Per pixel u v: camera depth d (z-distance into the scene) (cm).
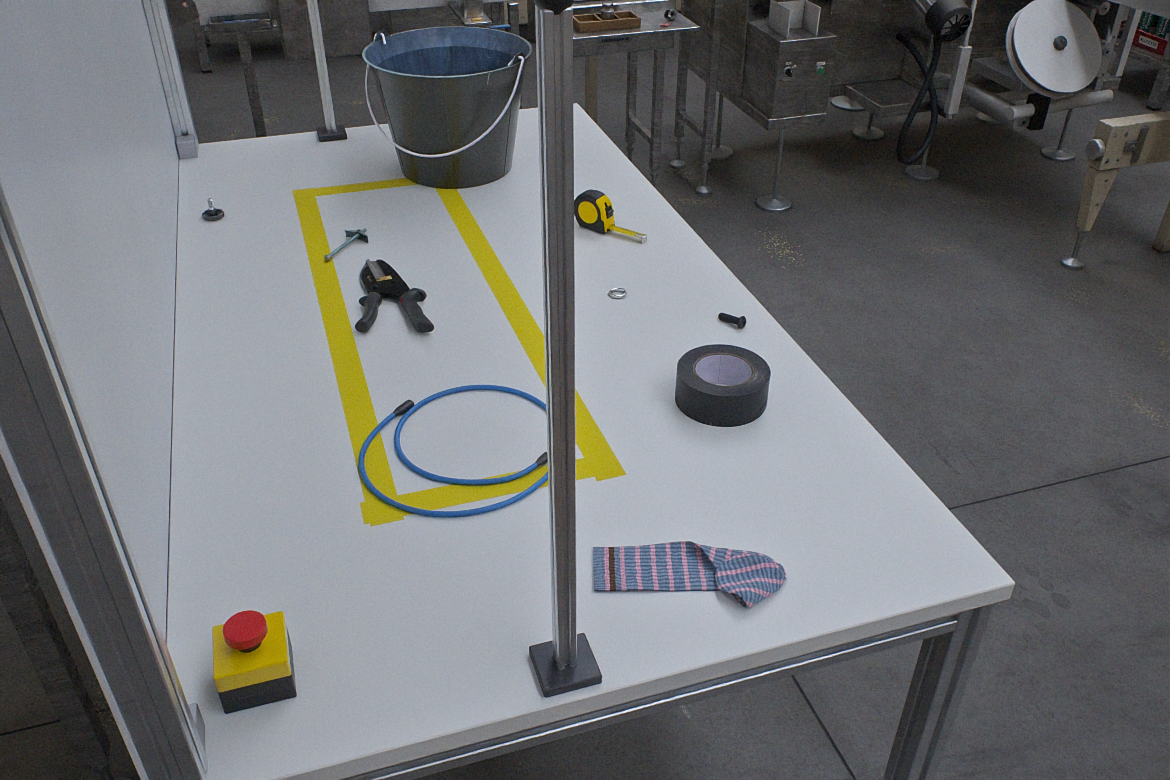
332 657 102.4
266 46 520.5
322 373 144.4
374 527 118.1
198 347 149.9
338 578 111.4
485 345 150.6
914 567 113.0
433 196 194.2
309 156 210.4
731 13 352.0
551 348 77.8
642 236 178.4
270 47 519.1
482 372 144.7
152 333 132.4
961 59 338.7
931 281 317.9
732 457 129.0
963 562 113.7
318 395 139.9
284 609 107.6
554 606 96.1
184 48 517.3
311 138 218.7
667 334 153.3
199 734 91.8
